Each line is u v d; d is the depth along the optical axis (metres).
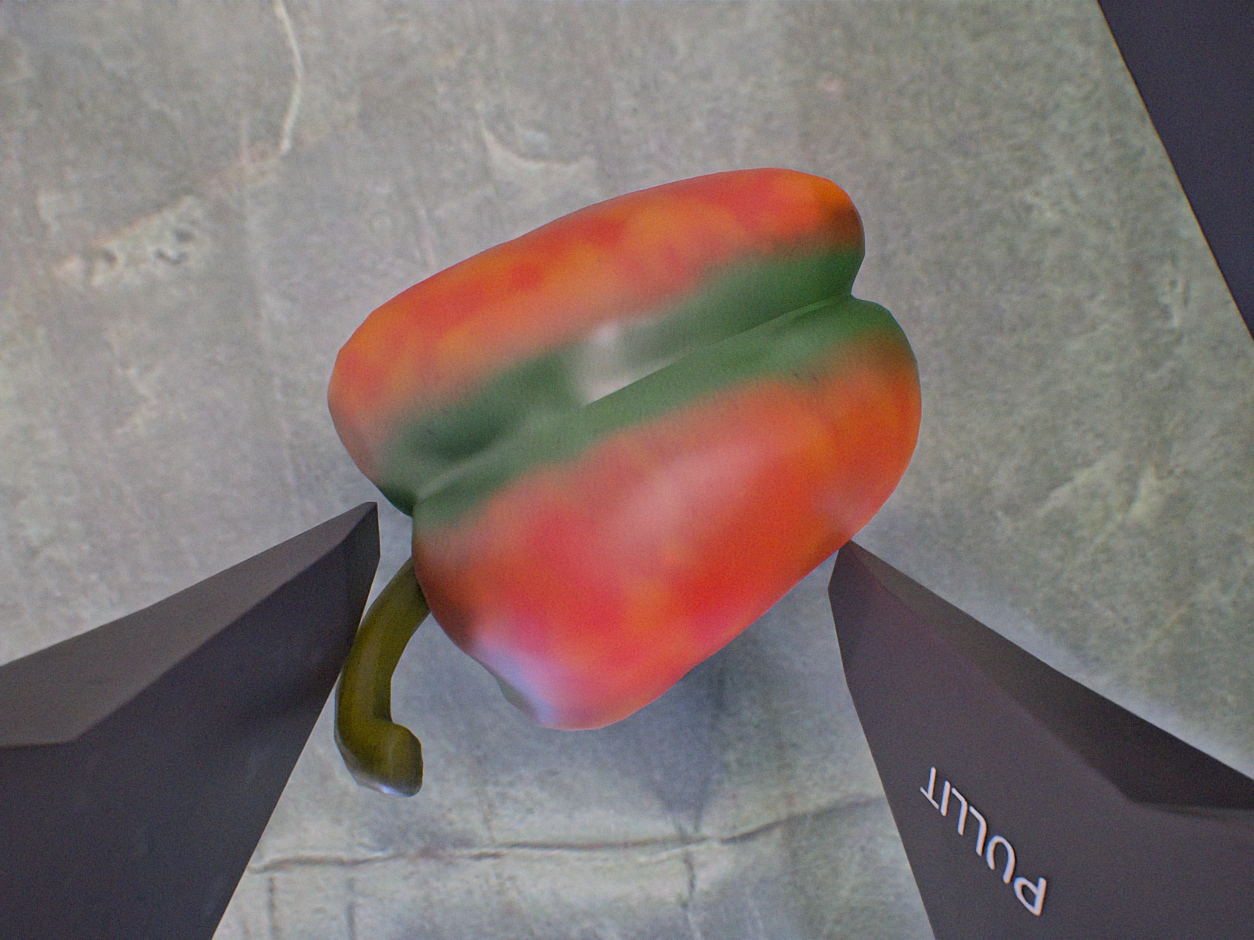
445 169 0.146
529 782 0.171
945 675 0.083
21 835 0.051
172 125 0.142
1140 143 0.152
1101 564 0.169
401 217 0.147
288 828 0.170
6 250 0.144
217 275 0.147
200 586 0.079
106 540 0.156
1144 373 0.162
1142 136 0.152
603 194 0.148
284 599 0.082
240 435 0.153
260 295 0.148
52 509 0.154
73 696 0.059
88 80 0.140
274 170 0.144
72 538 0.155
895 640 0.094
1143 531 0.168
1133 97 0.151
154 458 0.153
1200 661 0.175
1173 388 0.163
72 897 0.057
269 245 0.147
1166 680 0.176
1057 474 0.165
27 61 0.138
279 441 0.154
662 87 0.145
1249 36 0.125
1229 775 0.064
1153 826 0.057
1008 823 0.073
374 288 0.149
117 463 0.153
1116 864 0.061
